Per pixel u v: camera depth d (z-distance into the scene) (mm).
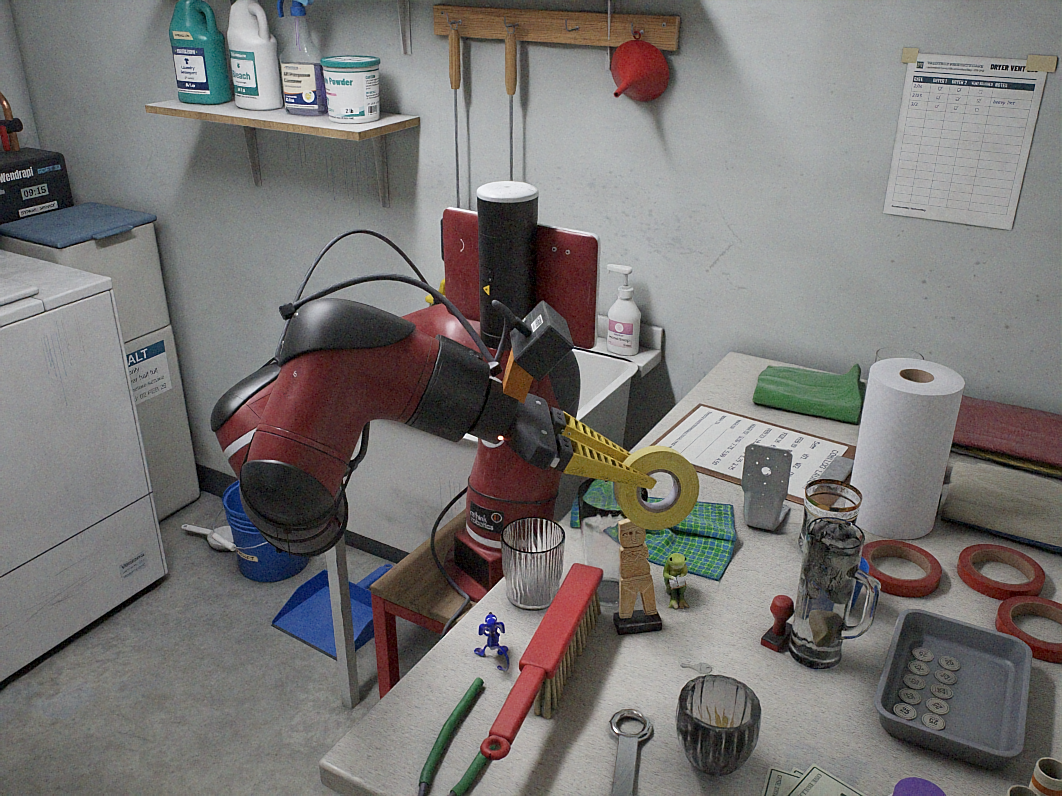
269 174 2509
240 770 2135
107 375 2407
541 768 1001
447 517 1866
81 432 2378
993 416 1669
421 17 2104
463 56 2087
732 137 1855
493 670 1133
